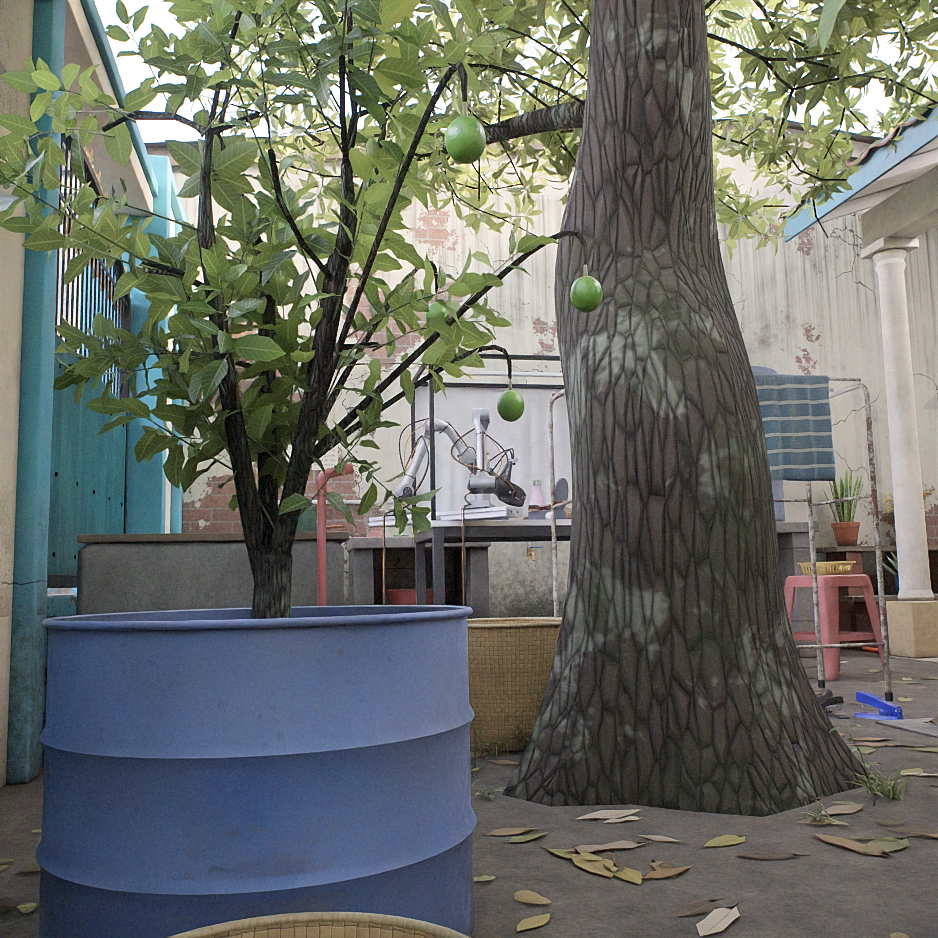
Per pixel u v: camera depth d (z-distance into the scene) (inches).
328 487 213.72
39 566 91.63
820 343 241.49
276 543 50.09
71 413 131.99
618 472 80.16
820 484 236.69
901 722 111.27
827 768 78.41
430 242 225.25
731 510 79.00
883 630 132.38
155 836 39.14
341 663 41.07
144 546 97.92
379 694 41.97
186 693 39.63
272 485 52.80
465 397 185.14
